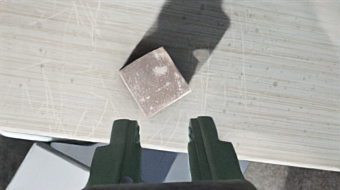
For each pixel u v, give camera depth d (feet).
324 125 0.791
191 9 0.739
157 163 3.339
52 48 0.698
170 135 0.738
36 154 0.834
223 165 0.372
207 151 0.397
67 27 0.702
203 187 0.184
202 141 0.422
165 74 0.654
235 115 0.759
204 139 0.423
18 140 3.185
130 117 0.725
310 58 0.782
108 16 0.713
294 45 0.776
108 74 0.716
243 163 3.470
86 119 0.712
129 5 0.719
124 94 0.722
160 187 0.185
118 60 0.719
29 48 0.692
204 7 0.743
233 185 0.185
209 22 0.746
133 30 0.722
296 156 0.783
